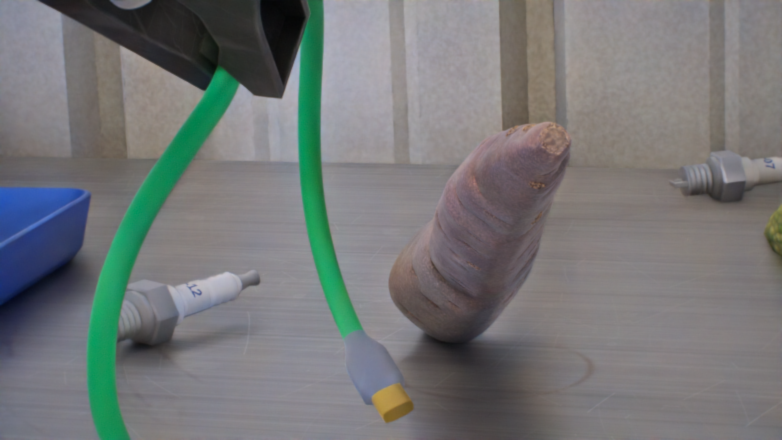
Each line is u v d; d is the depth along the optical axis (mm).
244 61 527
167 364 718
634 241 862
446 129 1029
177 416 663
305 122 648
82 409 673
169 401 678
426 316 712
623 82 1000
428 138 1033
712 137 995
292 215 932
